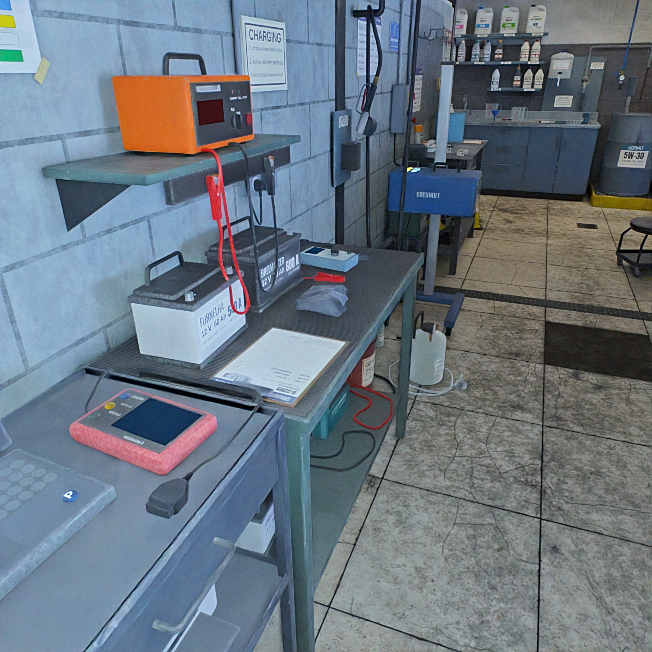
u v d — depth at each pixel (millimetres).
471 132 6595
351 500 1695
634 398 2616
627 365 2917
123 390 967
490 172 6711
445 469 2155
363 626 1547
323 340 1338
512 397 2628
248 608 1044
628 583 1674
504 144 6519
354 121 2809
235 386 1043
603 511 1947
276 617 1574
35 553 654
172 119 1139
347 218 2948
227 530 812
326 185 2569
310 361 1242
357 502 1992
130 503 759
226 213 1224
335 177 2607
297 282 1693
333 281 1724
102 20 1157
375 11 2480
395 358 2988
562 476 2116
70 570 657
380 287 1678
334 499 1700
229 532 819
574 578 1691
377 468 2162
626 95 6134
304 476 1131
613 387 2708
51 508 718
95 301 1265
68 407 976
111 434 842
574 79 6490
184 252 1569
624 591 1648
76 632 584
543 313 3534
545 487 2060
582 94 6525
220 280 1283
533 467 2164
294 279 1677
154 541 697
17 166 1020
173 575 683
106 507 752
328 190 2605
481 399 2613
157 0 1305
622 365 2917
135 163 1099
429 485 2072
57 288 1154
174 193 1071
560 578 1691
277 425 920
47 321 1143
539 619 1565
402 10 3277
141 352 1258
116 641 581
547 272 4251
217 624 945
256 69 1770
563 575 1701
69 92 1106
